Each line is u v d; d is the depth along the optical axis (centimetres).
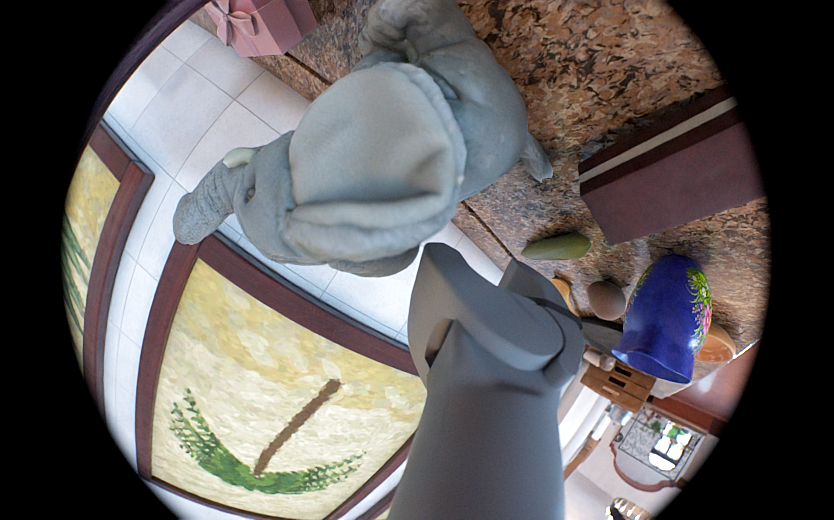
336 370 40.5
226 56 22.9
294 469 37.5
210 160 27.0
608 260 22.8
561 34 7.3
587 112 10.8
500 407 5.9
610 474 281.6
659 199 7.2
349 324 39.0
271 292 32.2
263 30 11.1
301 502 38.7
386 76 7.4
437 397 7.7
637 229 9.4
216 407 28.8
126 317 19.8
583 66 8.2
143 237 21.8
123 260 19.3
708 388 114.8
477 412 6.0
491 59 9.4
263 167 9.8
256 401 33.2
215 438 28.0
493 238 43.0
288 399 36.4
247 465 31.5
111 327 17.1
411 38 9.3
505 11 7.8
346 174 9.1
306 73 24.6
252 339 32.6
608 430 384.3
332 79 23.8
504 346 7.7
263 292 31.5
